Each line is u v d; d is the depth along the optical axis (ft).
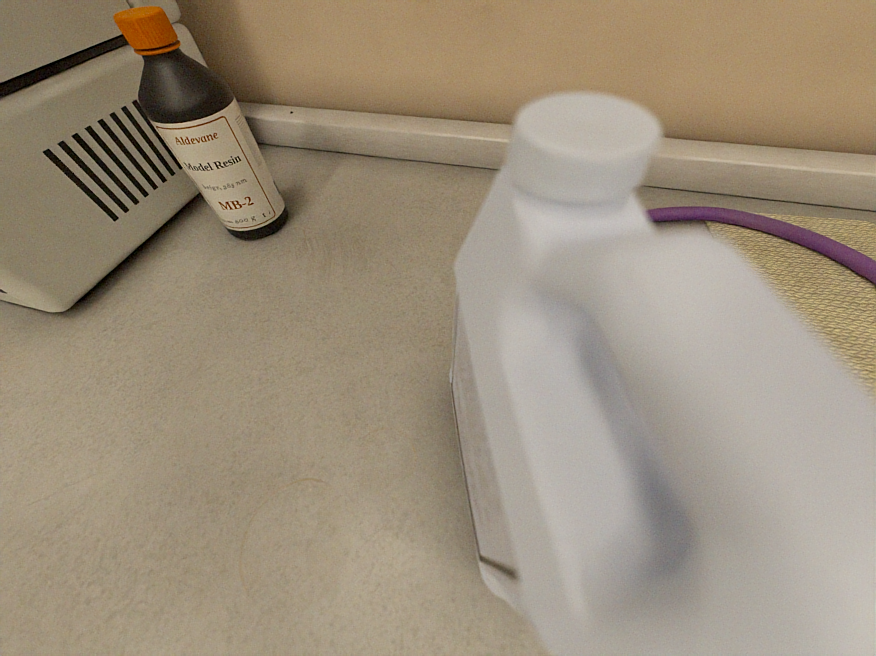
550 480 0.236
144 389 0.870
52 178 0.896
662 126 1.250
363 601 0.603
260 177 1.071
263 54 1.425
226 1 1.300
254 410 0.824
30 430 0.817
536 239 0.267
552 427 0.256
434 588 0.609
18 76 0.816
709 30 1.016
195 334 0.967
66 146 0.910
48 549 0.669
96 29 0.927
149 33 0.759
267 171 1.107
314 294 1.039
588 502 0.225
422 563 0.631
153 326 0.990
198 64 0.863
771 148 1.180
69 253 0.963
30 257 0.886
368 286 1.049
